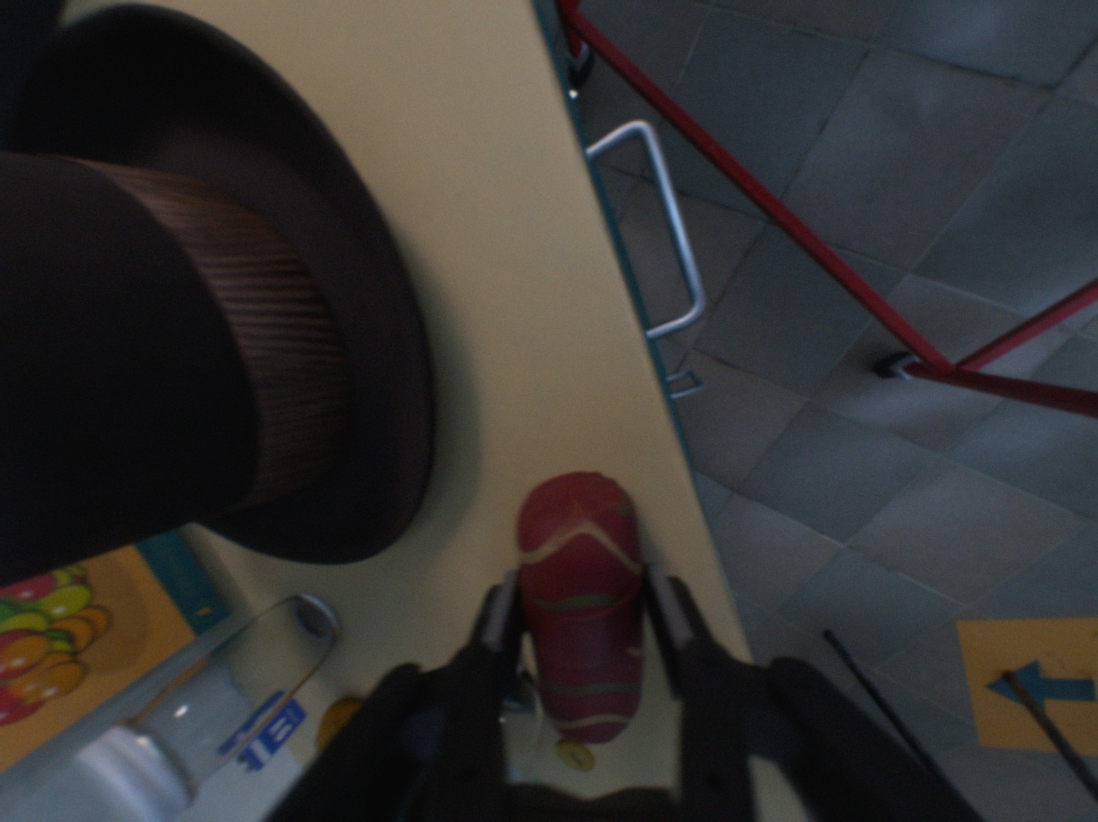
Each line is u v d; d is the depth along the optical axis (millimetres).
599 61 783
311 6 123
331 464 175
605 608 99
